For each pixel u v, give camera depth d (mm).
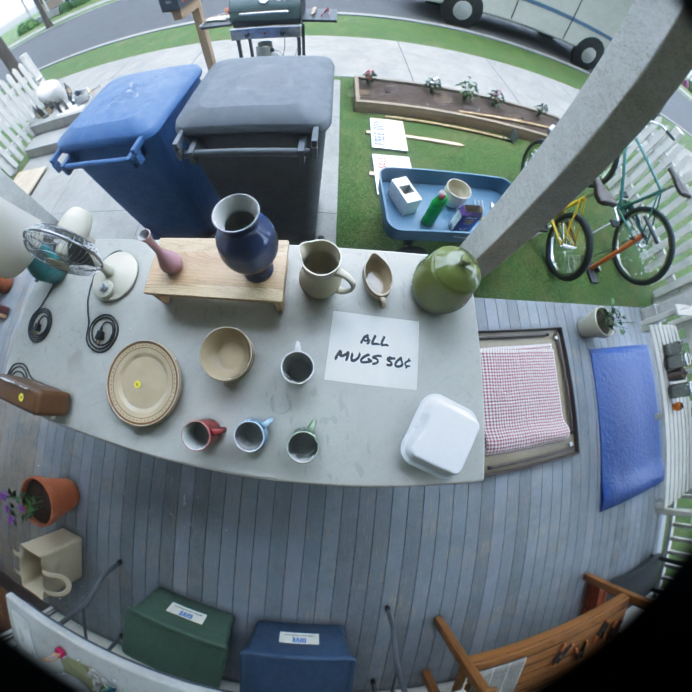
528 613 763
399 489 1208
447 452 601
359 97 2349
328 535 1122
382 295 796
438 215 1414
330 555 1074
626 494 953
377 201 1952
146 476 1240
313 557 1072
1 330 1591
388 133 2250
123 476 1231
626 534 839
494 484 1170
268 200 1266
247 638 843
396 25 3662
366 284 820
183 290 764
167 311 865
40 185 2259
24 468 1181
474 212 1310
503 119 2303
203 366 695
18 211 663
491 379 1401
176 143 836
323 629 848
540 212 624
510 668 404
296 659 628
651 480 931
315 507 1188
